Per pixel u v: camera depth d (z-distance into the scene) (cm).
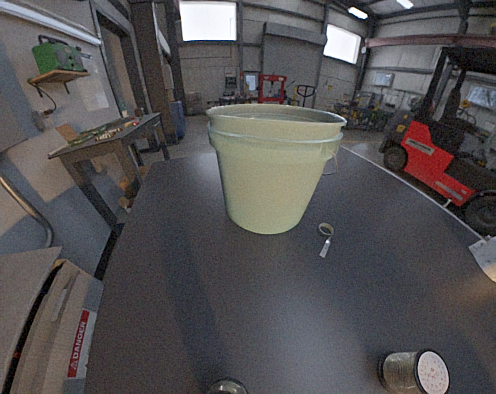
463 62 95.2
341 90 825.6
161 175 63.5
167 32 446.4
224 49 579.0
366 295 24.4
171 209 45.9
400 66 530.3
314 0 458.3
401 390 9.9
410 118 172.2
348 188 54.3
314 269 30.1
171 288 27.2
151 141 275.8
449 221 37.4
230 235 38.1
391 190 53.6
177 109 306.2
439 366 8.6
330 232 37.9
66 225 69.5
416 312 19.5
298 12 506.2
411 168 189.1
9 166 37.2
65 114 71.0
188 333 21.1
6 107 28.2
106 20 99.4
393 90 613.3
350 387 13.5
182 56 554.5
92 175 100.1
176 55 524.7
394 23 438.6
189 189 54.4
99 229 100.4
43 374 13.1
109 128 103.0
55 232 60.7
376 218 41.1
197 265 31.5
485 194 96.7
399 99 600.2
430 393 6.8
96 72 98.8
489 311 13.5
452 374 9.5
